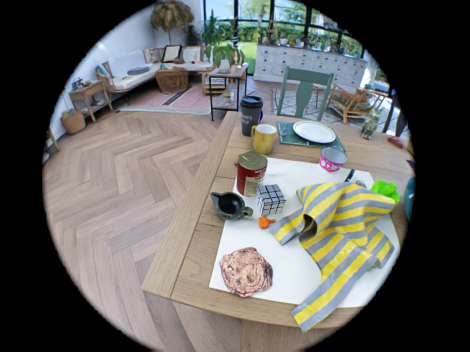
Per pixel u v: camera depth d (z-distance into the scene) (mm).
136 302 859
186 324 797
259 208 445
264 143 598
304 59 3724
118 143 2074
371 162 612
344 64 3545
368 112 2430
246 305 295
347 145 696
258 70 4148
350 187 406
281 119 864
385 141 739
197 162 1783
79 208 1325
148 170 1689
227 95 2691
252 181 435
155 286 316
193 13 3642
